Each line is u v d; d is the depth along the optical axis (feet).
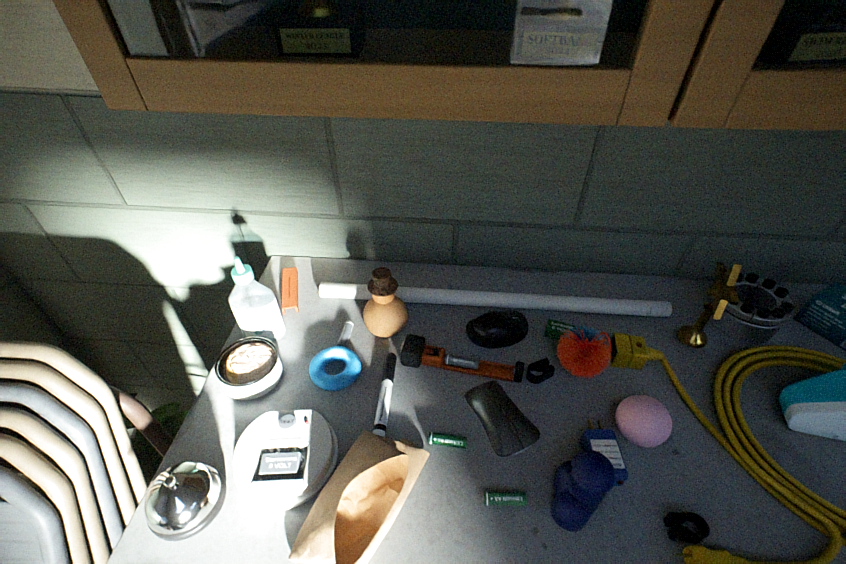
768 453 1.830
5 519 1.675
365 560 1.513
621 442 1.867
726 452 1.833
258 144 2.289
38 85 2.182
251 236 2.723
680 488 1.726
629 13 1.693
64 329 3.576
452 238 2.597
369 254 2.739
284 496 1.674
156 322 3.406
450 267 2.704
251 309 2.263
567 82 1.152
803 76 1.098
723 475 1.763
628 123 1.210
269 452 1.810
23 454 1.665
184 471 1.630
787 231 2.367
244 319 2.133
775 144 2.057
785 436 1.885
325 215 2.564
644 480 1.749
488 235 2.559
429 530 1.621
